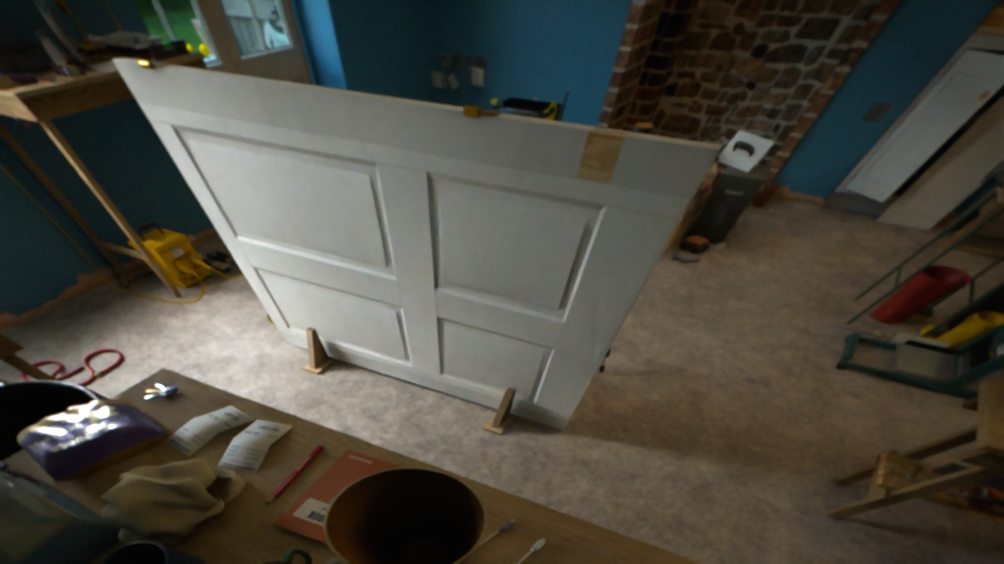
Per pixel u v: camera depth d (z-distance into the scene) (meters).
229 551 0.396
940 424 1.551
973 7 1.756
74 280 1.917
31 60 1.318
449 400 1.605
